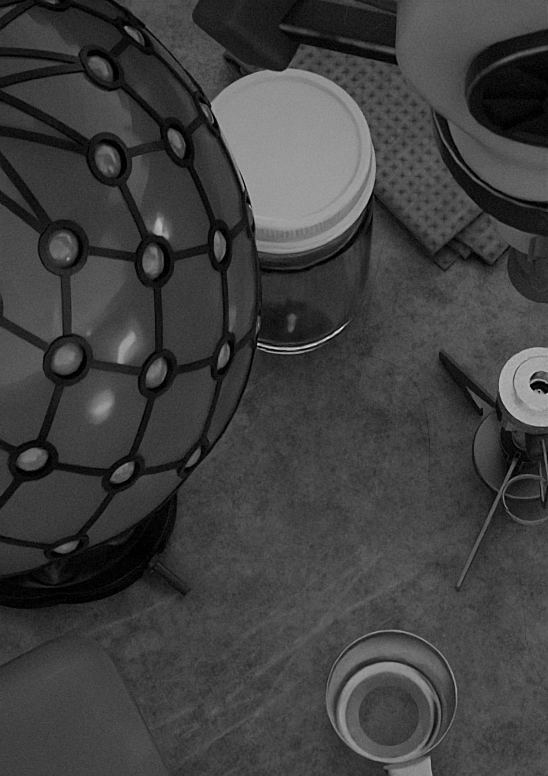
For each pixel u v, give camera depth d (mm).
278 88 747
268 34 498
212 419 617
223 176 595
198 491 827
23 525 588
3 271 530
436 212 855
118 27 576
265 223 726
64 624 809
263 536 819
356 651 777
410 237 863
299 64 883
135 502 611
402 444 831
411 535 817
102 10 581
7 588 803
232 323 602
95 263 543
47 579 799
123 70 560
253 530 820
